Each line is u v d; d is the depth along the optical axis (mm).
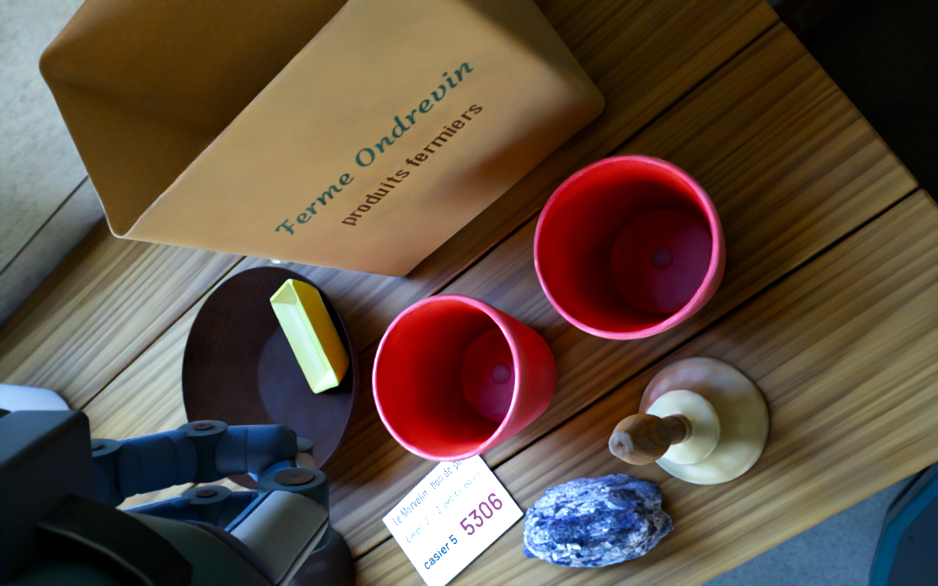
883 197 489
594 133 578
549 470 585
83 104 468
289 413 695
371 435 659
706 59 542
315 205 488
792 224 513
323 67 385
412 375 569
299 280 647
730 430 494
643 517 517
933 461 473
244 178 429
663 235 543
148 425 782
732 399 506
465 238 624
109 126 475
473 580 610
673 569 540
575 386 578
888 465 483
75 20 448
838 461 496
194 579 142
